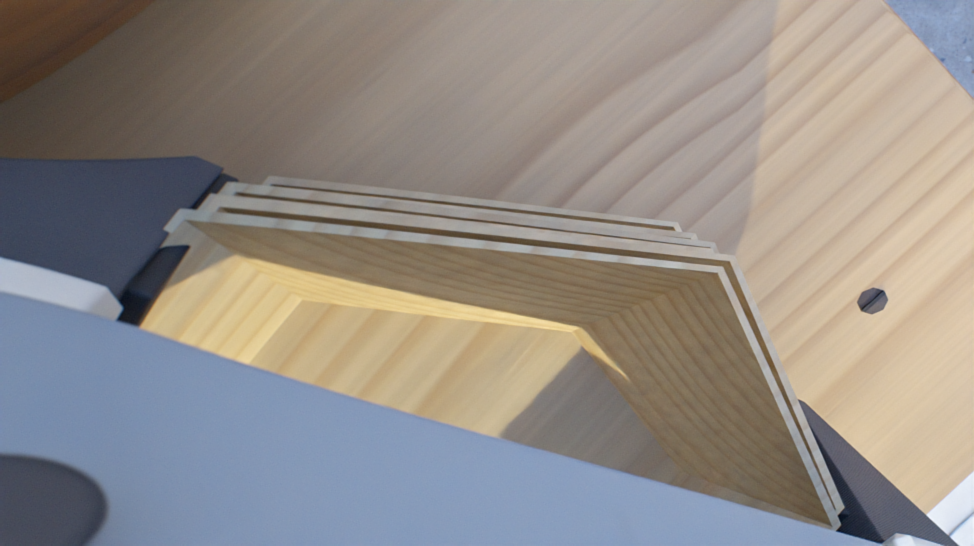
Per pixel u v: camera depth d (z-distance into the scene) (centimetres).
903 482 15.4
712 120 12.1
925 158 13.5
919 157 13.5
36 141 9.4
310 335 8.7
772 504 9.9
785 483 9.4
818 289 13.6
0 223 5.3
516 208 9.2
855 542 6.0
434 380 9.3
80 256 5.4
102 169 6.5
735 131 12.3
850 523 10.1
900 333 14.4
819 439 11.4
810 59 12.3
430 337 9.1
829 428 12.1
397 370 9.1
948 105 13.3
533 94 11.2
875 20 12.5
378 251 7.0
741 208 12.7
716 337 8.0
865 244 13.6
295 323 8.6
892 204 13.5
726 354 8.1
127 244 5.8
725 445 9.5
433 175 11.1
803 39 12.2
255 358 8.6
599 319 9.0
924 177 13.6
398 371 9.1
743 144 12.4
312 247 6.9
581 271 7.3
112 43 9.3
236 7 9.6
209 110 9.9
